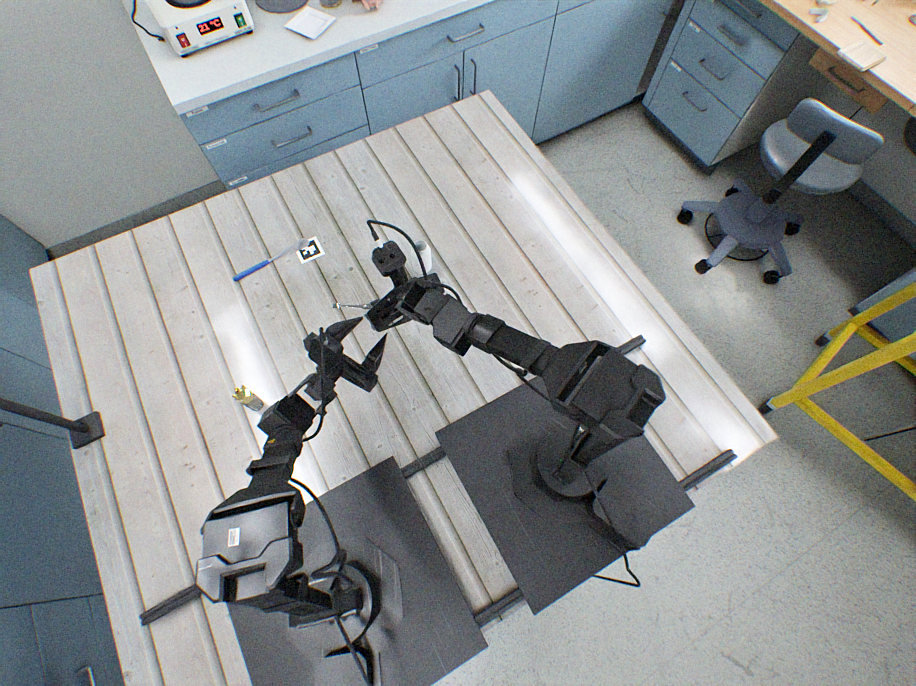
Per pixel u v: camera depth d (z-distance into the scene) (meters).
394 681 0.795
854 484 1.768
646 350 1.075
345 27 1.425
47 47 1.514
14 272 1.732
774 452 1.813
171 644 0.835
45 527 1.273
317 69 1.426
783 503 1.737
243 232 1.196
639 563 1.651
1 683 0.964
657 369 1.056
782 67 1.822
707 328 2.026
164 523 0.916
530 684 1.505
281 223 1.208
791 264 2.163
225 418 1.001
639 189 2.333
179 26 1.287
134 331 1.081
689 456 0.979
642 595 1.611
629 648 1.548
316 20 1.433
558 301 1.124
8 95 1.561
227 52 1.374
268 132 1.511
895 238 2.228
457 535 0.913
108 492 0.938
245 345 1.070
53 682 1.071
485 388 1.034
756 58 1.839
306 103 1.498
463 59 1.680
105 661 1.236
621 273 1.158
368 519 0.898
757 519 1.714
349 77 1.502
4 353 1.465
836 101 2.207
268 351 1.064
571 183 2.344
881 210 2.252
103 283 1.132
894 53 1.554
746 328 2.028
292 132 1.556
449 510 0.931
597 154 2.424
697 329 2.023
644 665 1.529
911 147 1.904
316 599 0.615
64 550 1.294
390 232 1.201
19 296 1.687
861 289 2.113
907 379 1.940
